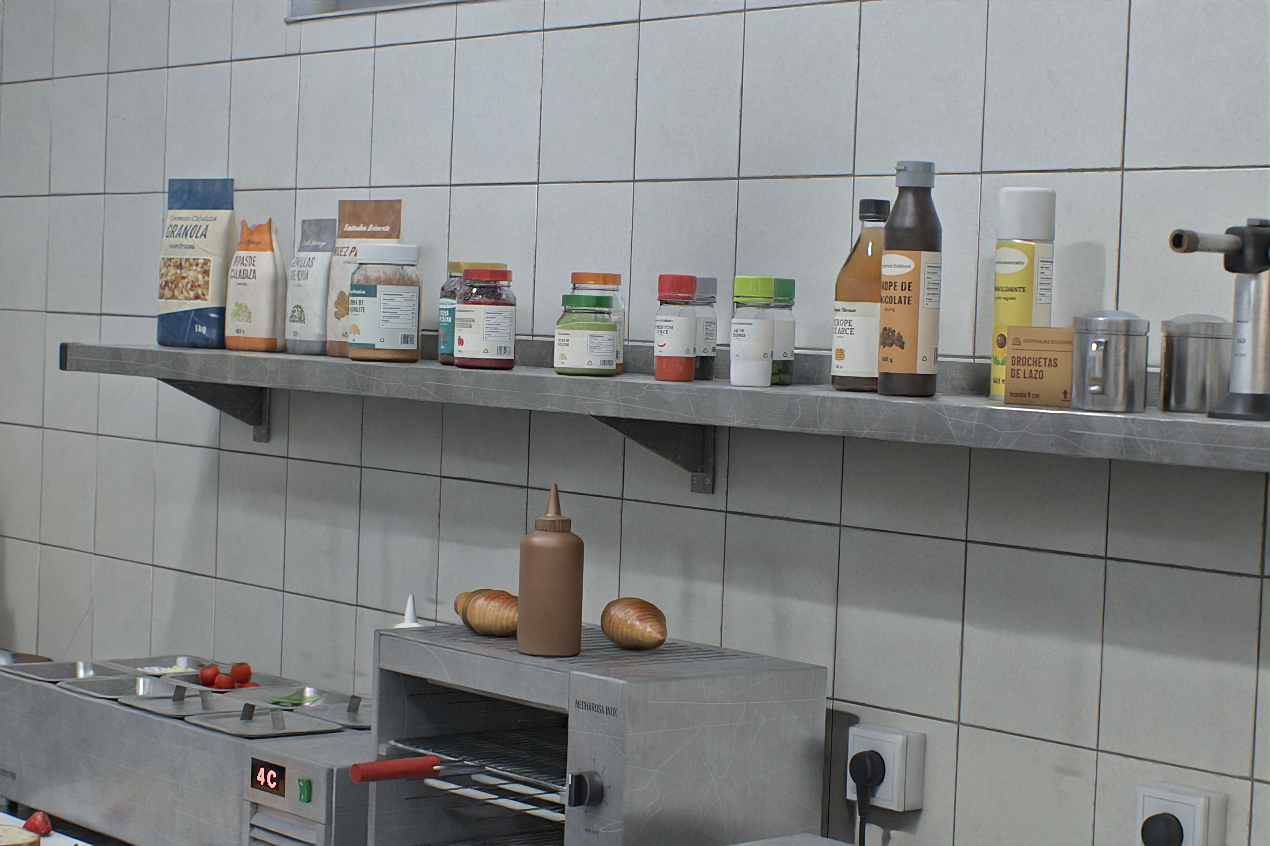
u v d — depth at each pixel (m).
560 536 3.001
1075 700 2.819
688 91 3.310
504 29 3.608
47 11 4.644
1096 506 2.798
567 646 3.002
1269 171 2.626
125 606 4.420
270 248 3.851
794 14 3.161
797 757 2.982
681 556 3.319
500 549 3.611
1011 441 2.509
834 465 3.106
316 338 3.736
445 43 3.715
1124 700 2.768
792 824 2.982
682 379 3.016
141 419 4.380
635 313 3.390
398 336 3.465
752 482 3.217
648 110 3.371
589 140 3.464
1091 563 2.803
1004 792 2.898
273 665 4.061
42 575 4.652
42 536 4.652
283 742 3.391
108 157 4.471
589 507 3.461
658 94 3.355
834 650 3.106
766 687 2.947
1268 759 2.625
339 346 3.662
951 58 2.962
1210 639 2.682
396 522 3.805
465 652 3.051
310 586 3.980
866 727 3.018
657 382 2.955
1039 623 2.859
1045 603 2.853
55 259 4.617
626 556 3.402
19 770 3.856
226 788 3.405
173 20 4.303
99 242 4.494
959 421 2.561
